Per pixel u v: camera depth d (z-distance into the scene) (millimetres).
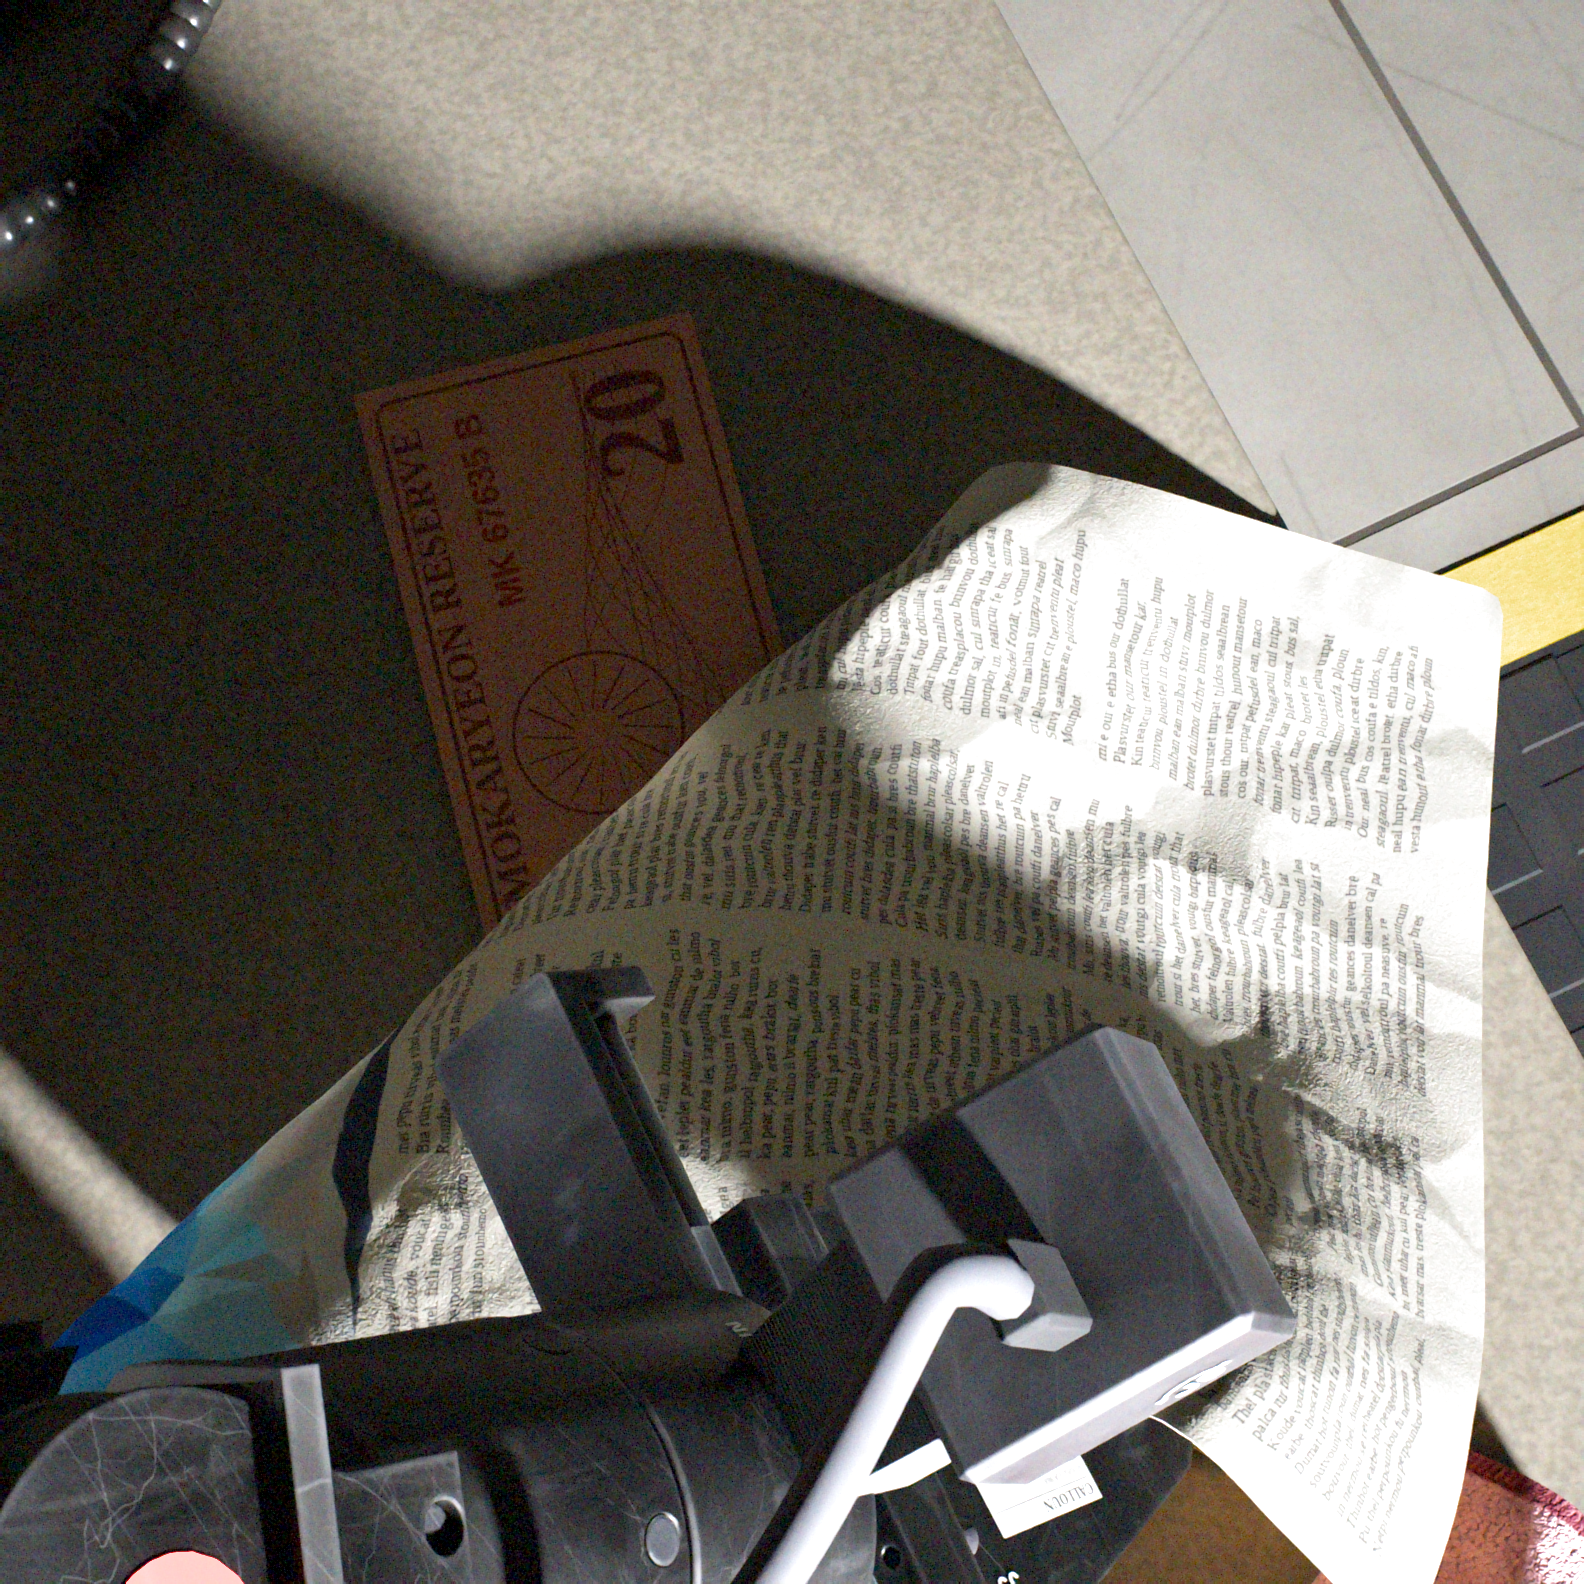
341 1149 631
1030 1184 475
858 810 669
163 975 705
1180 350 740
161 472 736
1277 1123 653
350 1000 703
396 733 719
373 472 734
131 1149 695
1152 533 716
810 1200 620
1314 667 716
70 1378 600
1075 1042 476
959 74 758
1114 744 694
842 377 739
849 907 655
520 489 732
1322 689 714
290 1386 411
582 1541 461
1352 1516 598
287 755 718
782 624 724
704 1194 622
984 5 763
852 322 742
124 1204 692
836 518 730
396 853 712
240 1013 703
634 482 731
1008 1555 540
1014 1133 476
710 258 747
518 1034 543
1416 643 724
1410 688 720
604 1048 539
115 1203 692
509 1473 456
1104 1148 472
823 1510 431
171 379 741
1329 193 1764
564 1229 538
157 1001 704
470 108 758
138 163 756
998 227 748
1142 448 733
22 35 765
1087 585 705
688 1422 484
